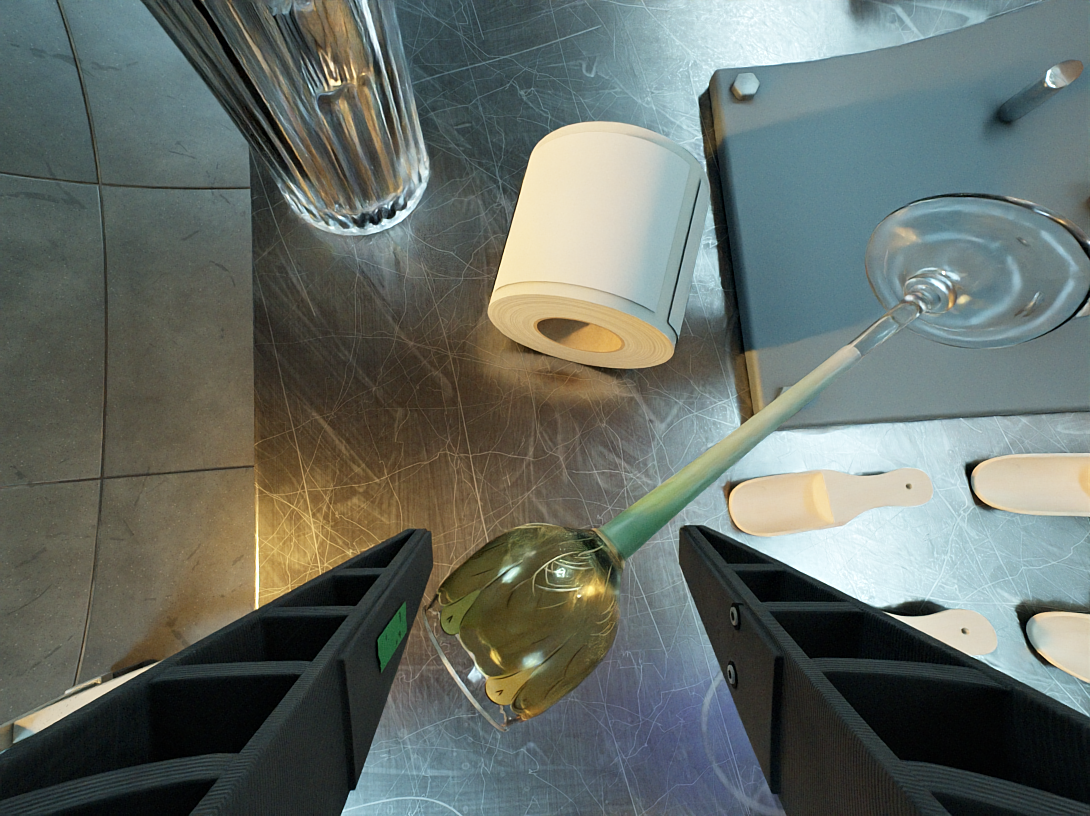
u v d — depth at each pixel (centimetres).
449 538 28.7
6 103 121.3
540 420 30.0
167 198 120.6
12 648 106.6
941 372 30.5
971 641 28.2
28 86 122.1
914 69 33.0
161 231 119.5
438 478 29.2
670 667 28.4
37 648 106.7
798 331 30.3
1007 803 5.2
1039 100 31.7
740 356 31.2
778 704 7.3
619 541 11.5
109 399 113.7
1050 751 6.5
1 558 108.6
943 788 5.2
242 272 119.2
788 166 31.8
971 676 6.7
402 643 10.0
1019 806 5.2
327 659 7.1
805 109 32.4
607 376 30.6
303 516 28.5
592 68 33.4
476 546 28.8
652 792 27.5
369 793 26.8
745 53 34.1
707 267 31.9
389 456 29.2
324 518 28.5
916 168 32.2
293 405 29.3
